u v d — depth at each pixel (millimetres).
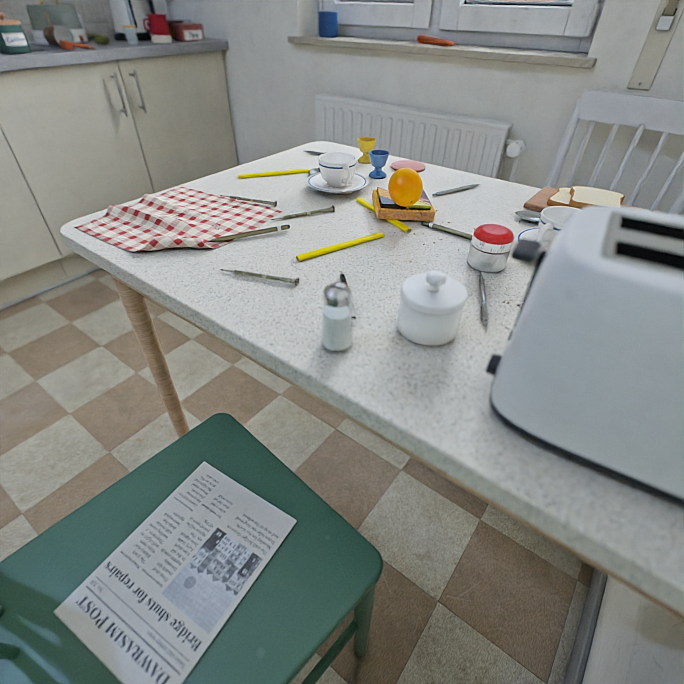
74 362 1579
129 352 1627
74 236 746
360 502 1155
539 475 382
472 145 1530
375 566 597
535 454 399
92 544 617
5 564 594
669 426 321
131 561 594
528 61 1340
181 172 2201
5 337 1689
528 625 933
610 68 1261
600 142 1369
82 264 2045
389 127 1688
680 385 300
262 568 590
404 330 526
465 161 1572
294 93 1999
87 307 1856
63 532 630
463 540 1077
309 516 654
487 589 988
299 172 1019
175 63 1955
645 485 361
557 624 935
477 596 977
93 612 545
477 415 436
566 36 1384
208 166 2316
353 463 1251
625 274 292
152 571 585
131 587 569
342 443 1306
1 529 1087
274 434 1331
